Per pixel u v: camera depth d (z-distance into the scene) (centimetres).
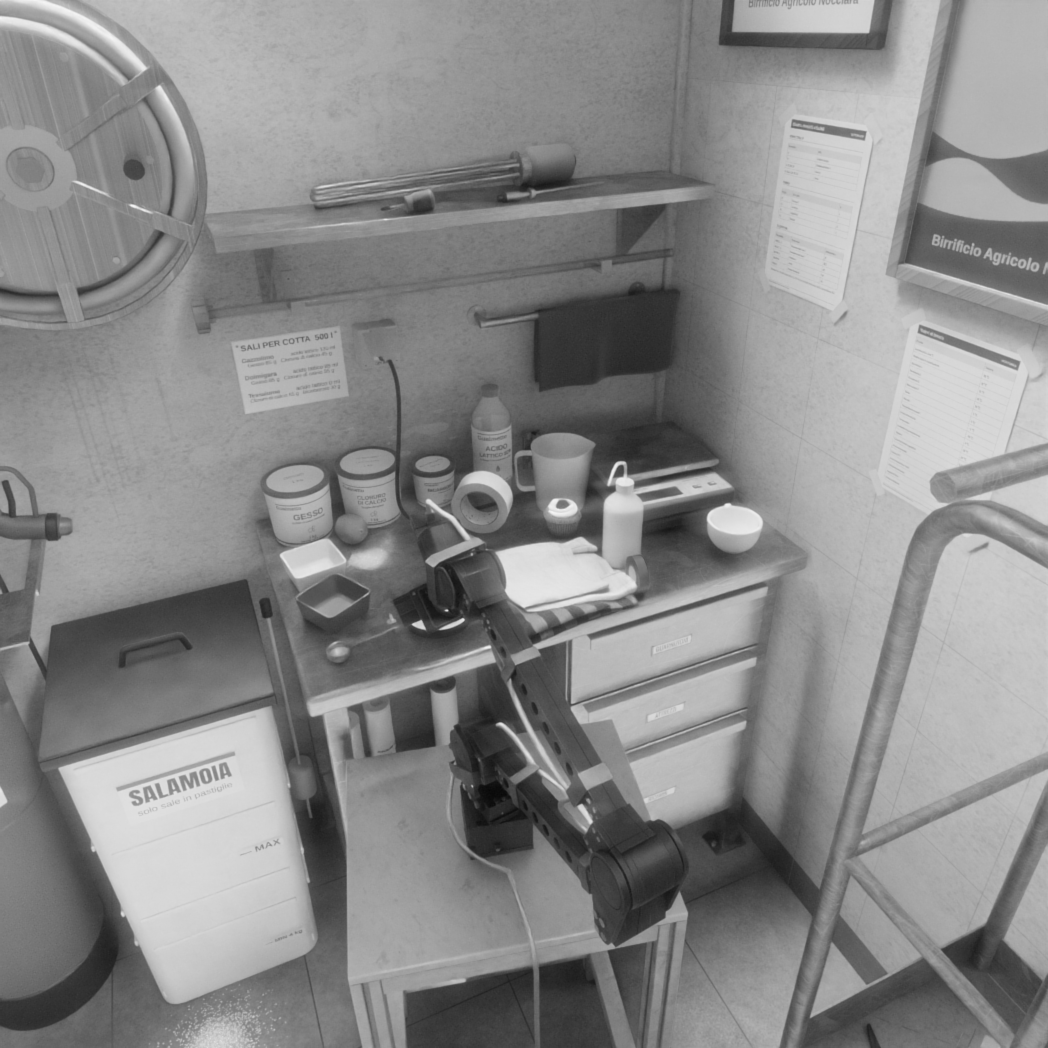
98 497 161.5
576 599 144.2
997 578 125.2
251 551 179.9
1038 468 76.4
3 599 135.0
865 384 141.5
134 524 166.8
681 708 171.3
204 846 158.7
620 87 165.6
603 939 88.5
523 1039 169.9
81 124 117.8
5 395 146.8
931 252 122.9
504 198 148.5
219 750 149.3
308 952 186.8
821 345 149.3
